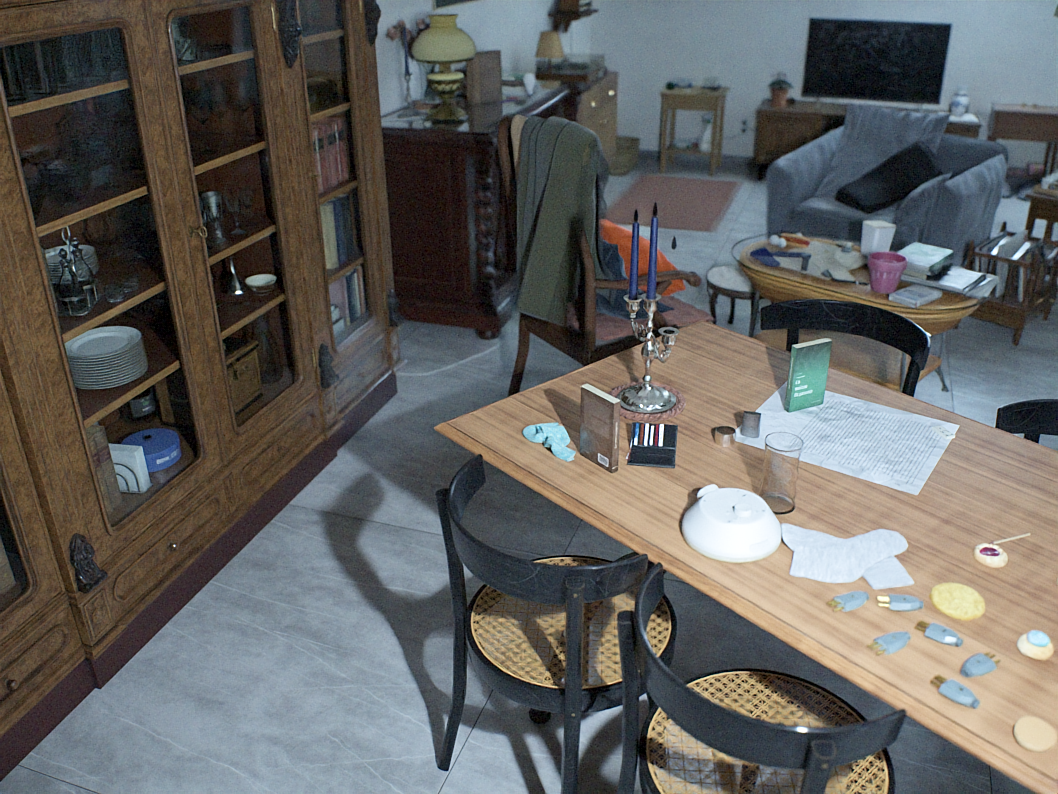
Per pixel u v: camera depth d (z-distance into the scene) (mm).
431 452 3508
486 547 1690
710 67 7192
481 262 4274
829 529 1741
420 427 3680
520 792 2139
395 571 2875
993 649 1447
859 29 6531
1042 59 6431
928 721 1331
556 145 2934
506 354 4276
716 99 6850
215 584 2823
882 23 6466
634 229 2096
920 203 4444
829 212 4786
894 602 1528
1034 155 6714
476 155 4022
